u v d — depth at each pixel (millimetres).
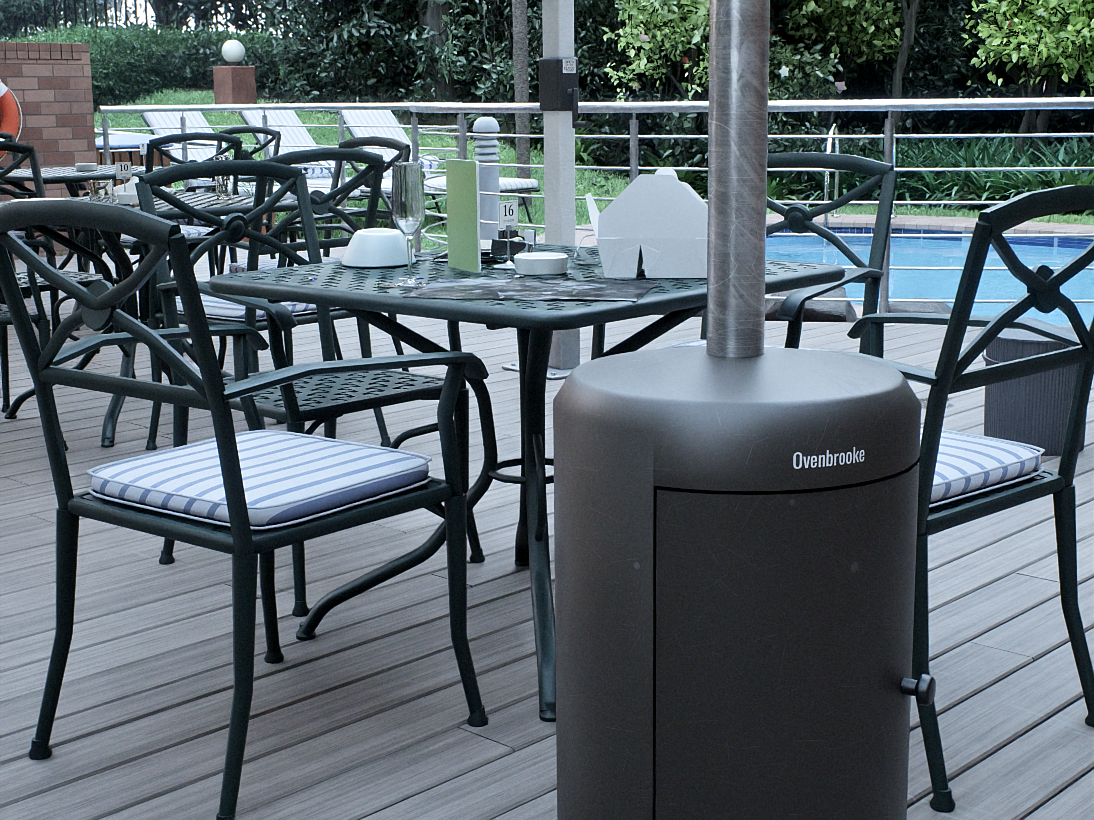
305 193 3824
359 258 3110
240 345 2850
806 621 1498
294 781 2478
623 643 1543
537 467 2829
